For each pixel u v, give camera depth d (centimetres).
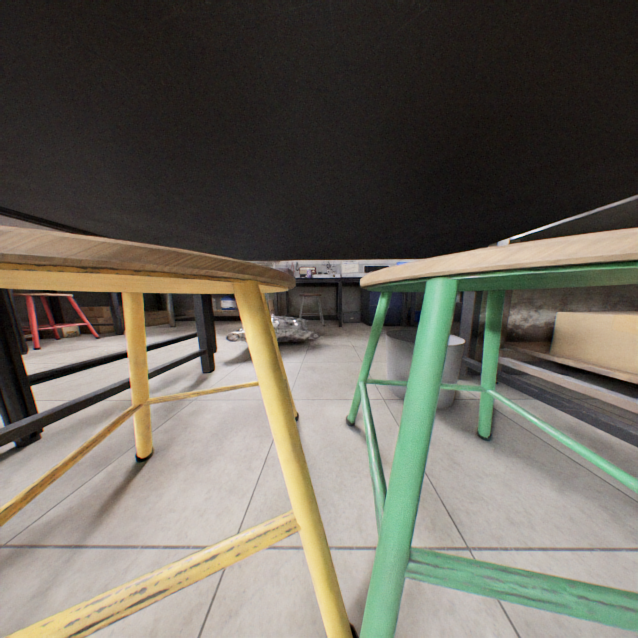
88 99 13.8
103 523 24.8
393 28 10.3
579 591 10.7
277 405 13.8
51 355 102.6
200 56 11.4
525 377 69.2
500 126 16.3
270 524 14.0
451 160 20.2
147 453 34.5
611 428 28.5
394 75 12.5
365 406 29.3
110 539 23.2
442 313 11.9
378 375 72.1
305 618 17.3
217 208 30.4
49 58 11.5
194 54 11.3
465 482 30.0
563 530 23.7
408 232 42.1
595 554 21.5
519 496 27.8
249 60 11.6
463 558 12.2
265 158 19.7
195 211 31.3
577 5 9.6
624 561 20.9
